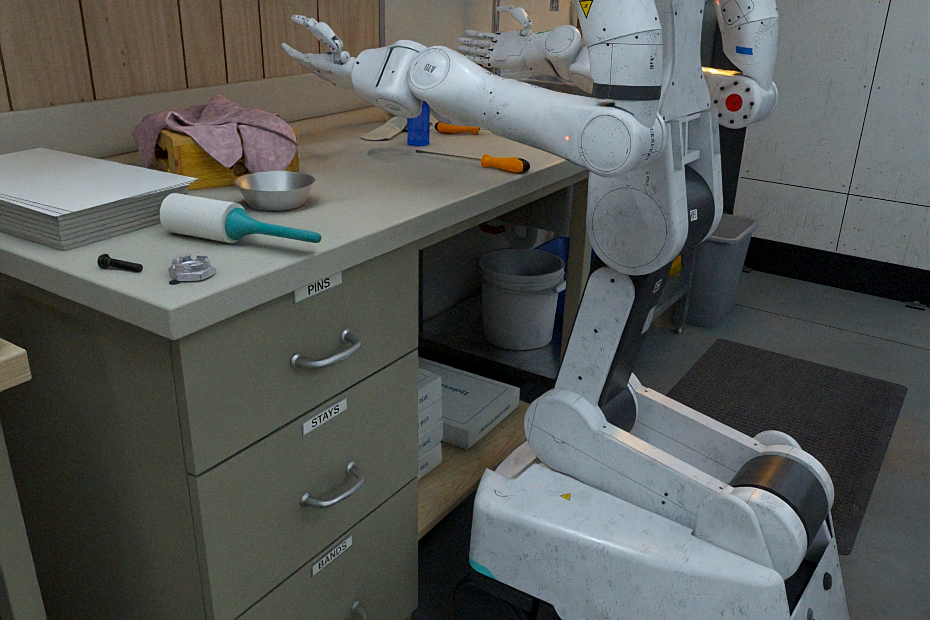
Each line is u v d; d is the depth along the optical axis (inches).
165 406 38.62
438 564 70.56
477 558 55.94
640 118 39.73
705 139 50.81
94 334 40.18
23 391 46.72
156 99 60.45
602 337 54.31
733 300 123.24
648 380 102.87
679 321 115.29
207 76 64.87
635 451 53.91
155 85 61.16
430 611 65.45
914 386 103.17
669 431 59.50
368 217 46.30
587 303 54.20
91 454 44.48
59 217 39.18
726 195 173.97
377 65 48.40
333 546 50.38
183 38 62.20
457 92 44.83
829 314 124.11
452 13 89.86
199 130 49.93
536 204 81.65
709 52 165.05
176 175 46.36
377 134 67.25
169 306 33.95
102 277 36.75
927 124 119.90
